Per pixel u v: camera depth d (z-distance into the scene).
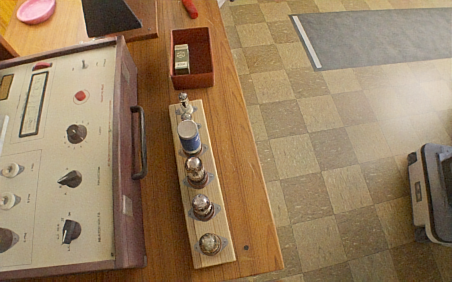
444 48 1.702
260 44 1.693
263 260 0.432
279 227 1.198
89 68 0.483
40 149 0.409
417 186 1.150
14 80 0.476
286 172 1.314
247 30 1.752
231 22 1.789
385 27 1.782
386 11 1.868
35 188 0.380
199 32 0.615
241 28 1.761
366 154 1.350
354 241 1.159
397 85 1.552
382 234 1.168
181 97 0.488
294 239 1.173
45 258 0.335
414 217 1.134
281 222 1.208
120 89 0.446
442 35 1.764
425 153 1.135
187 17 0.693
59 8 0.734
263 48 1.677
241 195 0.483
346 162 1.332
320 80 1.563
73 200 0.372
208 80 0.561
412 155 1.252
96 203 0.371
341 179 1.293
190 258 0.435
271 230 0.454
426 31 1.778
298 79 1.565
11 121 0.434
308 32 1.741
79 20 0.678
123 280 0.418
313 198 1.254
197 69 0.606
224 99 0.573
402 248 1.135
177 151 0.504
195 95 0.578
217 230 0.440
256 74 1.582
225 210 0.471
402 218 1.197
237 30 1.752
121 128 0.421
